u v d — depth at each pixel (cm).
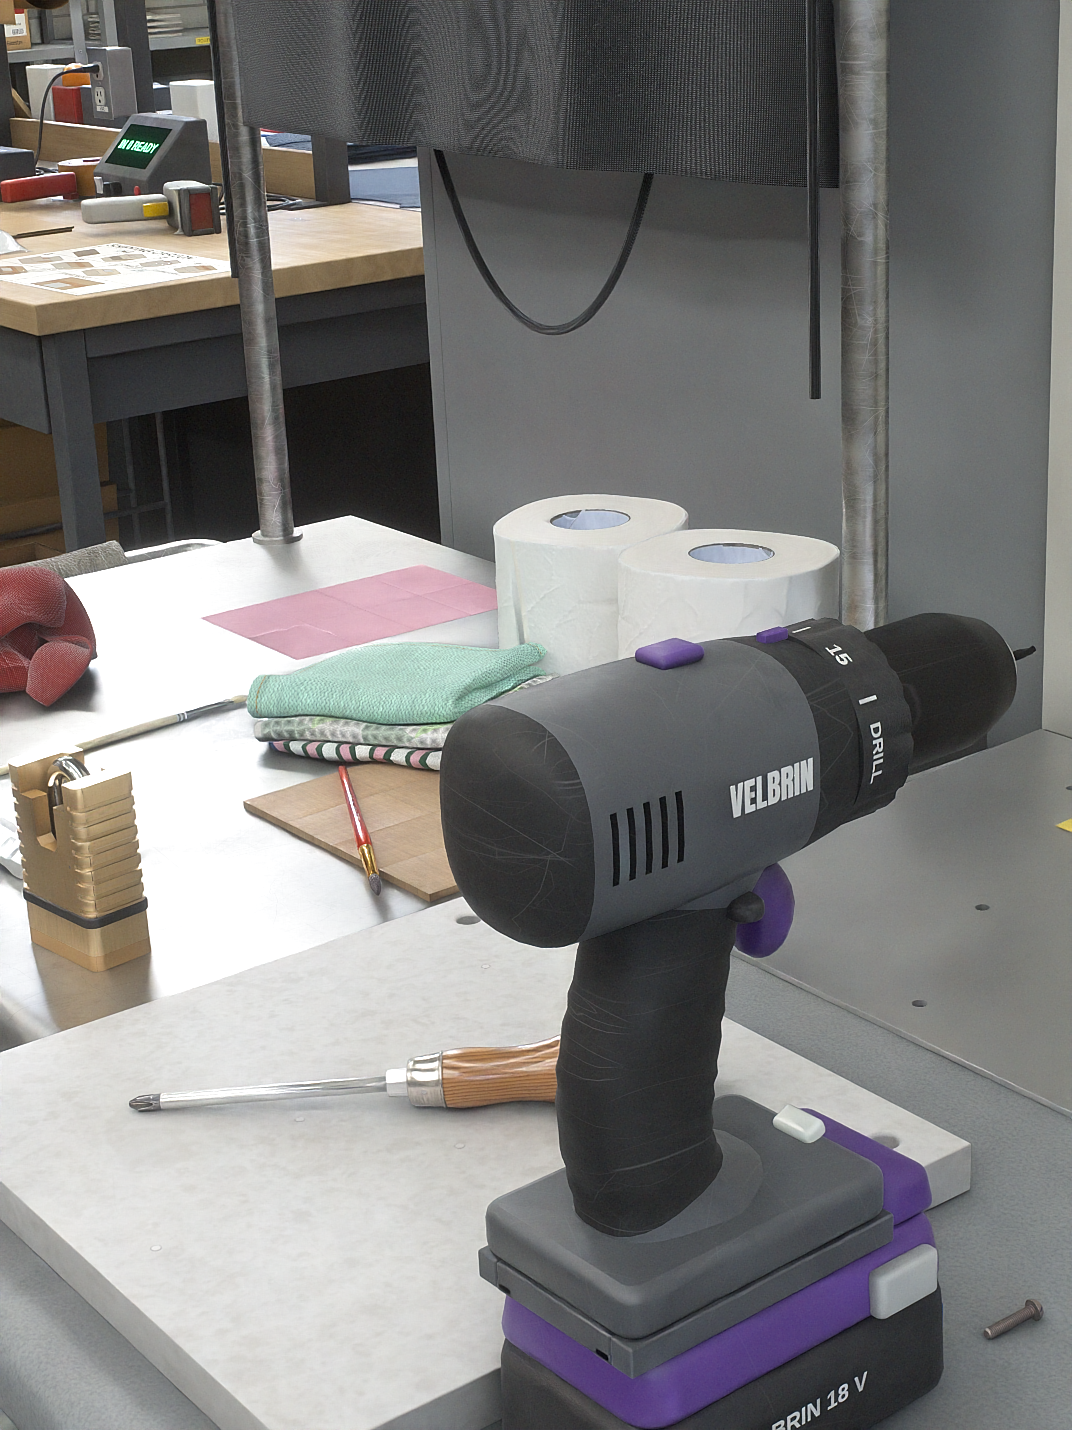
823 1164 70.9
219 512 429.2
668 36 125.7
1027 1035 95.9
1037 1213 84.2
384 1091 89.3
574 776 60.1
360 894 113.5
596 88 129.6
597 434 159.0
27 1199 84.6
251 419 172.7
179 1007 98.6
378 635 152.3
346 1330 76.0
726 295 145.2
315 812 122.7
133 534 460.1
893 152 131.1
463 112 140.6
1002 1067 93.7
